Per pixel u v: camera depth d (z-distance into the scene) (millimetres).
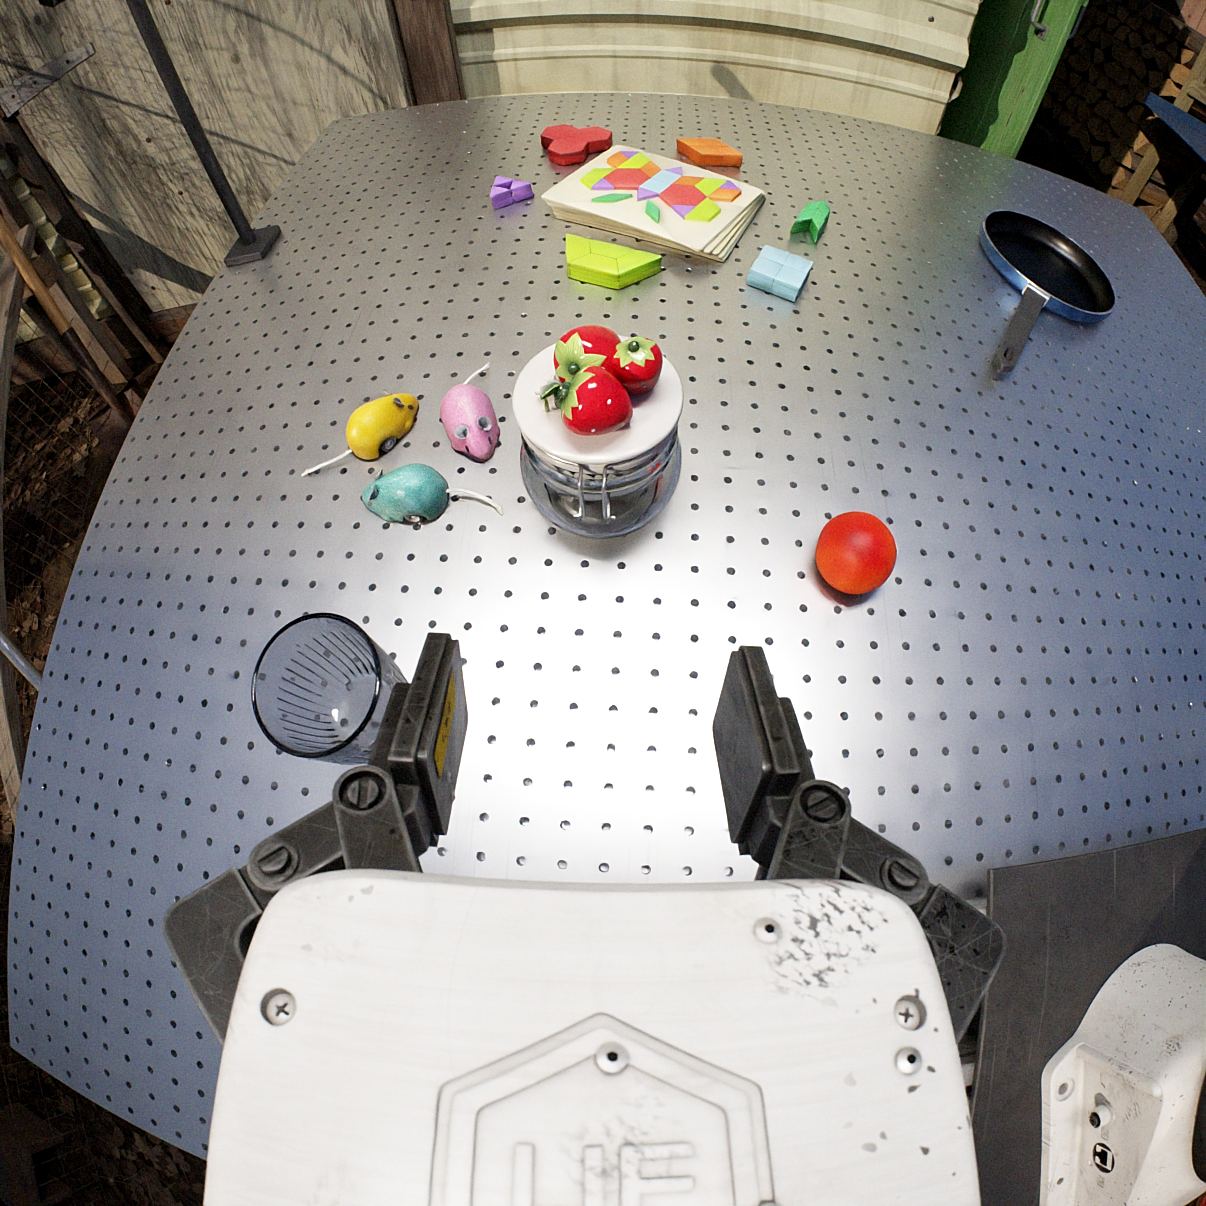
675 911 74
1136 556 414
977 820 348
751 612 402
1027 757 356
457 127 683
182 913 81
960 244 572
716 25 732
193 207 991
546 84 872
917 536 422
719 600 405
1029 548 418
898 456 450
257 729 374
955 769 357
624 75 850
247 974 61
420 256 556
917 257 556
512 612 405
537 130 667
